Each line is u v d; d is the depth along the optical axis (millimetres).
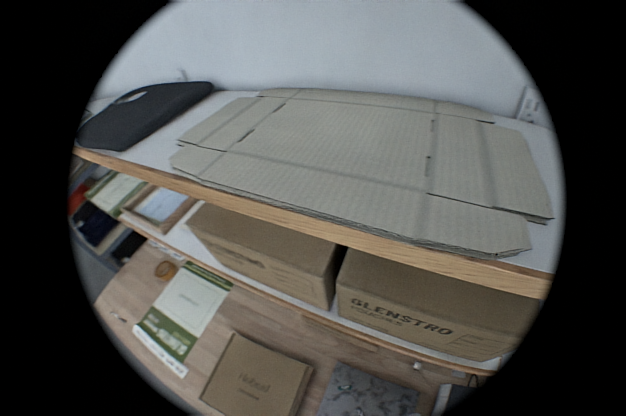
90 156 360
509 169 194
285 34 338
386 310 332
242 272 535
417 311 290
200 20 366
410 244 159
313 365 817
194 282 1112
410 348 412
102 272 2208
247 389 705
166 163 275
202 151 269
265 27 340
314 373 796
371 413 639
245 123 309
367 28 289
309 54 349
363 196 188
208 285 1095
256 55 385
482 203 169
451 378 718
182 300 1046
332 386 714
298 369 744
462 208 168
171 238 671
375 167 213
